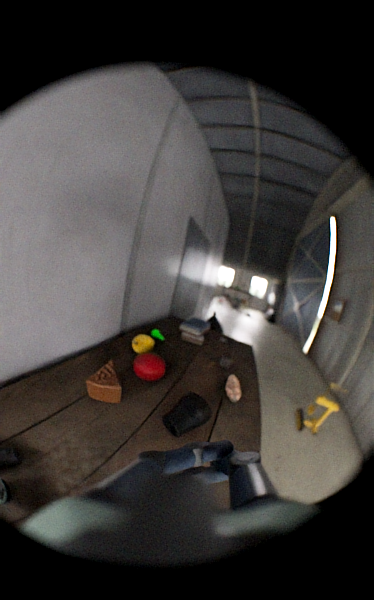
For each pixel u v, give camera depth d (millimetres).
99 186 323
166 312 1141
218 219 1730
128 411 296
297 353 2376
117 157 297
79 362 413
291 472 283
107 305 578
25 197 170
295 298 3744
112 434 228
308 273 2907
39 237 258
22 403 204
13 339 271
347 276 1134
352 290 991
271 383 1366
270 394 1177
